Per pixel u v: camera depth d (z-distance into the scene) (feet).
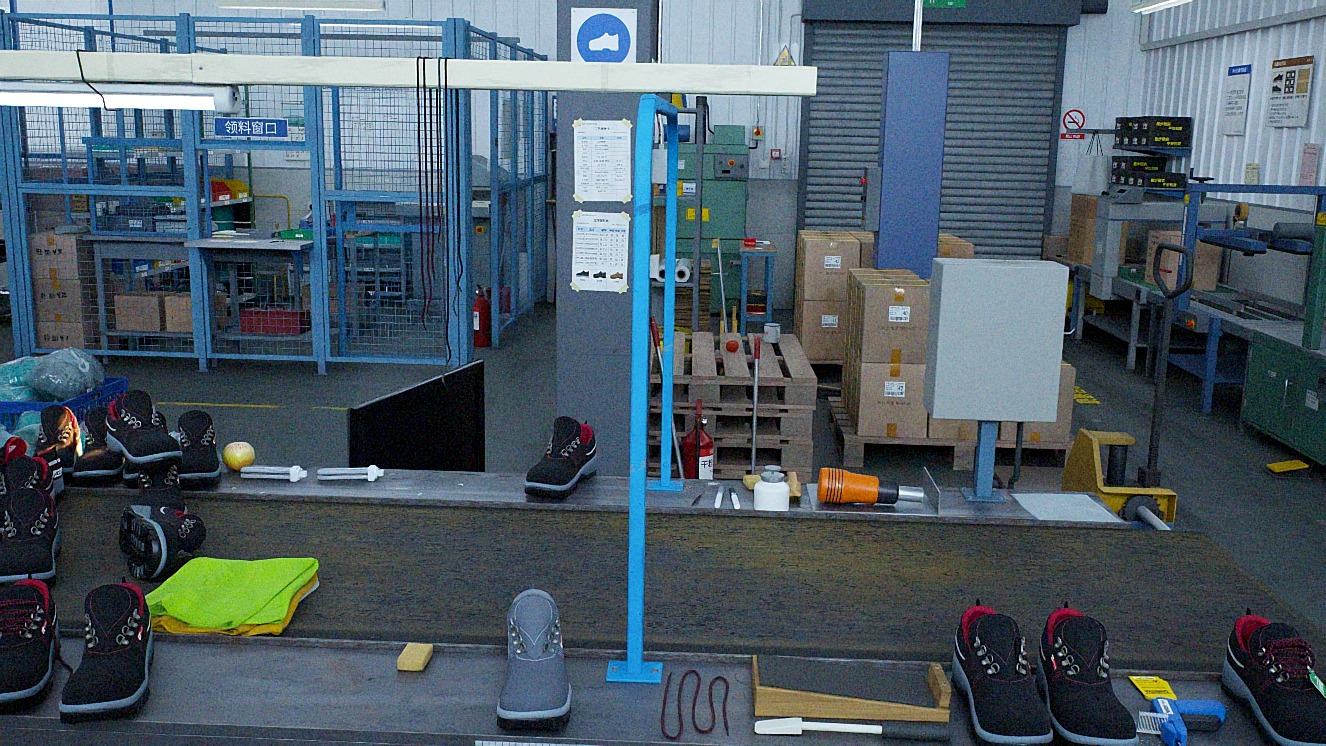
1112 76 36.399
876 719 6.176
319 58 7.945
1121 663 6.911
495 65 7.903
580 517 9.298
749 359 19.517
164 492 8.862
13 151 25.882
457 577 8.004
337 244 26.938
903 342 19.875
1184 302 25.054
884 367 19.971
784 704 6.169
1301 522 17.682
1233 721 6.247
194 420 10.131
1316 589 15.026
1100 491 10.502
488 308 30.225
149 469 9.395
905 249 22.865
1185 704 6.244
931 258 22.878
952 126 36.665
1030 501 9.957
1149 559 8.643
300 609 7.420
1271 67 27.854
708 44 36.701
